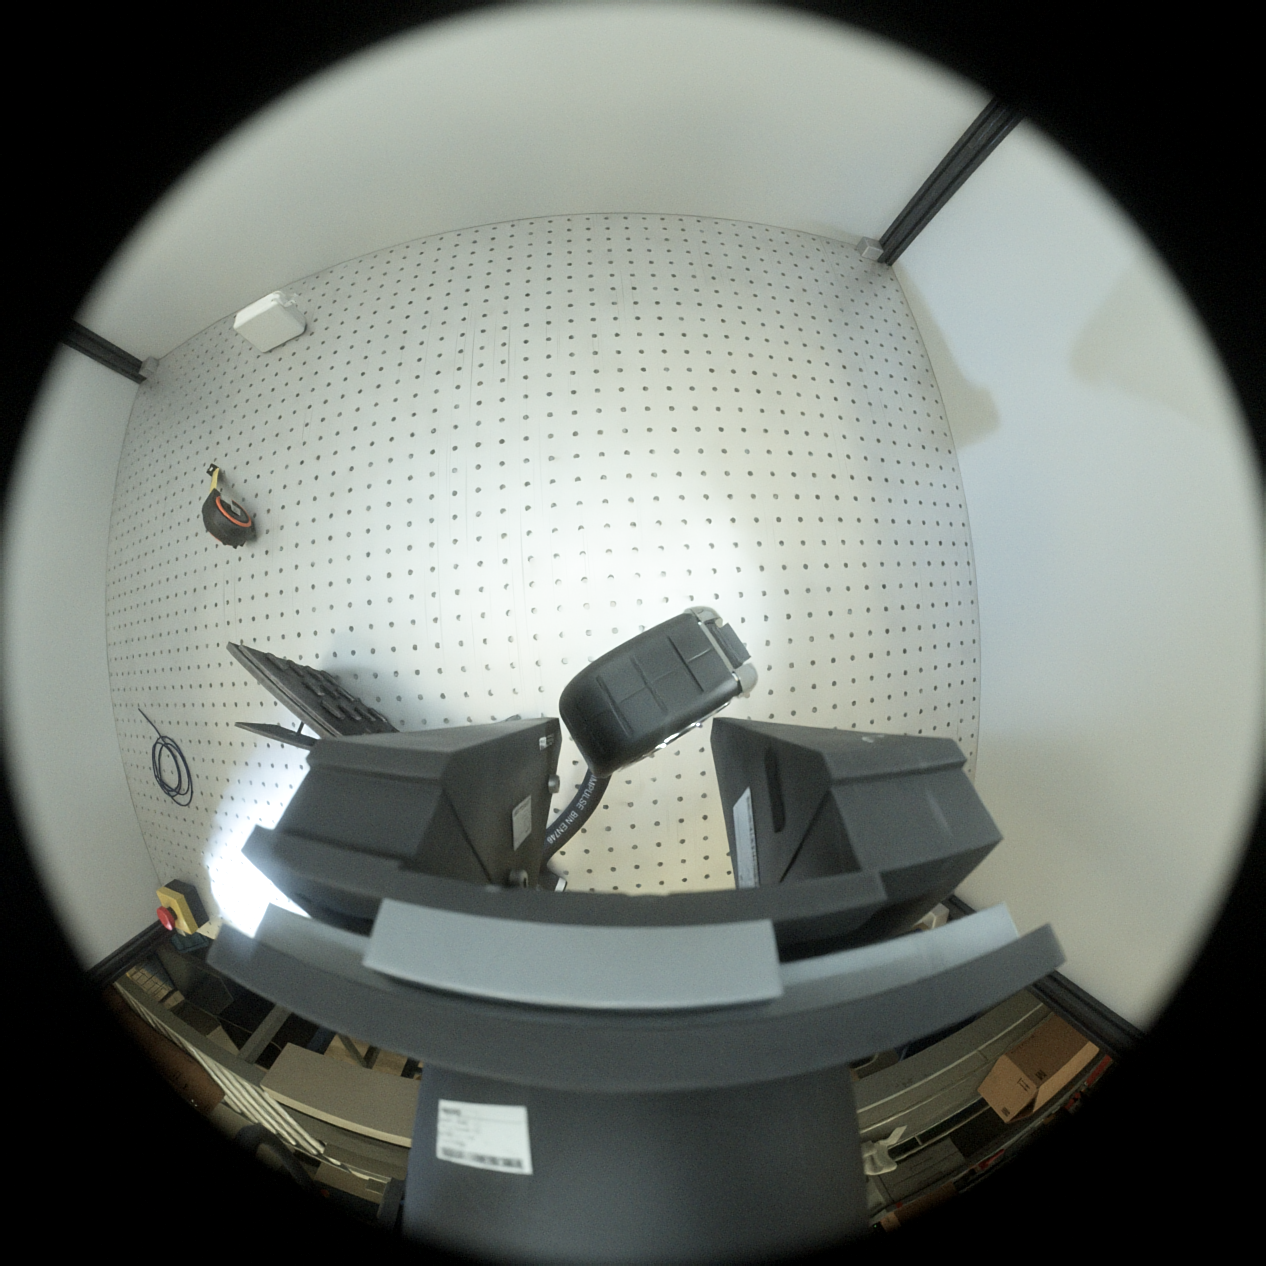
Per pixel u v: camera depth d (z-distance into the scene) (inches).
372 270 14.73
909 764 2.08
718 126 9.77
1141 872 6.66
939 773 2.09
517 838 3.37
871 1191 25.38
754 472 16.49
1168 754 6.67
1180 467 5.43
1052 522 12.22
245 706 14.81
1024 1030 20.86
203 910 14.15
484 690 15.81
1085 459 9.75
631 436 16.07
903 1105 19.44
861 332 16.87
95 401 9.27
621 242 15.80
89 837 8.99
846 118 7.89
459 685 15.72
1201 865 3.91
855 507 16.89
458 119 7.96
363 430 15.11
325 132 5.82
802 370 16.61
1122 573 8.98
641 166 12.47
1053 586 12.66
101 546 12.67
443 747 2.37
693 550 16.35
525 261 15.45
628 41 5.06
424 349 15.22
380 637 15.41
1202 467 4.46
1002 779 15.74
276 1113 15.21
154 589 13.99
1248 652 3.43
